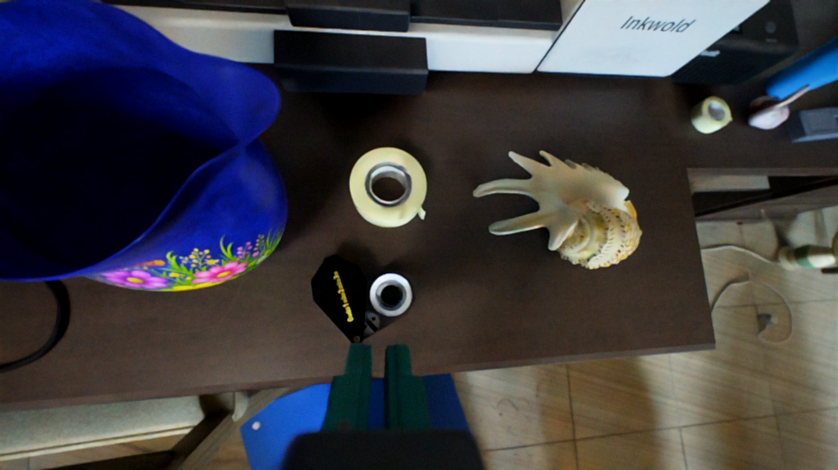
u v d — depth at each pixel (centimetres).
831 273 113.7
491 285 22.5
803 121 51.0
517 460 93.8
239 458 84.9
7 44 10.1
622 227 18.7
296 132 22.2
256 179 13.1
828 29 57.4
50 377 18.5
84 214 14.8
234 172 11.5
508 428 94.7
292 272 20.9
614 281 23.7
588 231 18.5
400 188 22.6
